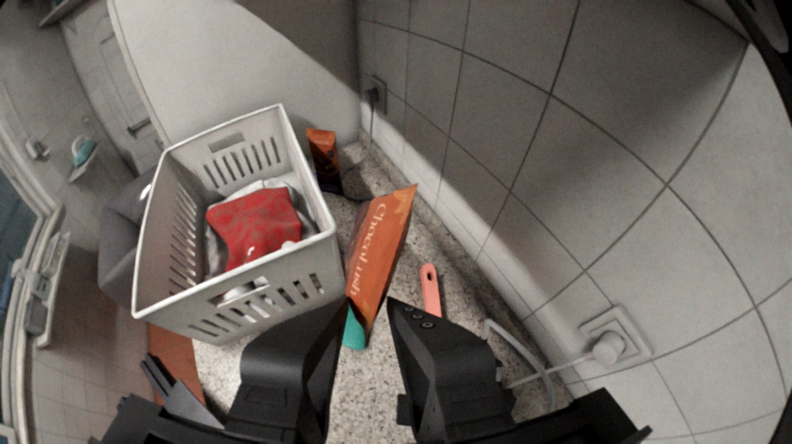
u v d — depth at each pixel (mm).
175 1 269
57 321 424
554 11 165
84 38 519
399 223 118
